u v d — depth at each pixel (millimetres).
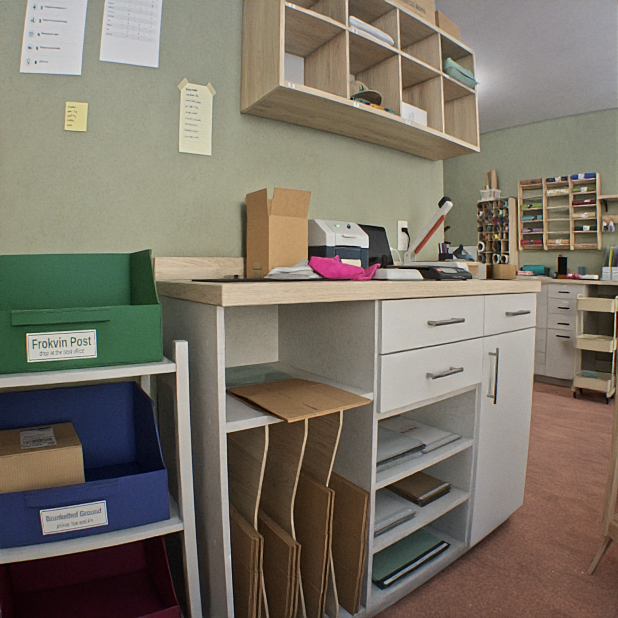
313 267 1273
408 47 1991
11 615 965
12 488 893
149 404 1160
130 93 1356
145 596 1252
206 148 1529
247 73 1545
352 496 1307
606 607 1196
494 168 5447
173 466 1321
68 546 875
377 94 1596
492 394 1620
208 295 998
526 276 4522
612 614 1153
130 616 1151
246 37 1552
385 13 1717
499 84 3981
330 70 1599
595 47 2894
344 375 1370
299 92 1415
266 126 1671
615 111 3958
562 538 1676
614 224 4085
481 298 1540
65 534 896
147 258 1145
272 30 1387
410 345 1314
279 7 1347
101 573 1298
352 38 1574
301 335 1569
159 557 1218
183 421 1040
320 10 1639
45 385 1233
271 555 1233
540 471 2367
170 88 1438
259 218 1472
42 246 1216
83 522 923
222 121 1562
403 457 1419
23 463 915
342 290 1122
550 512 1908
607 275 3920
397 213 2108
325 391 1191
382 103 1770
